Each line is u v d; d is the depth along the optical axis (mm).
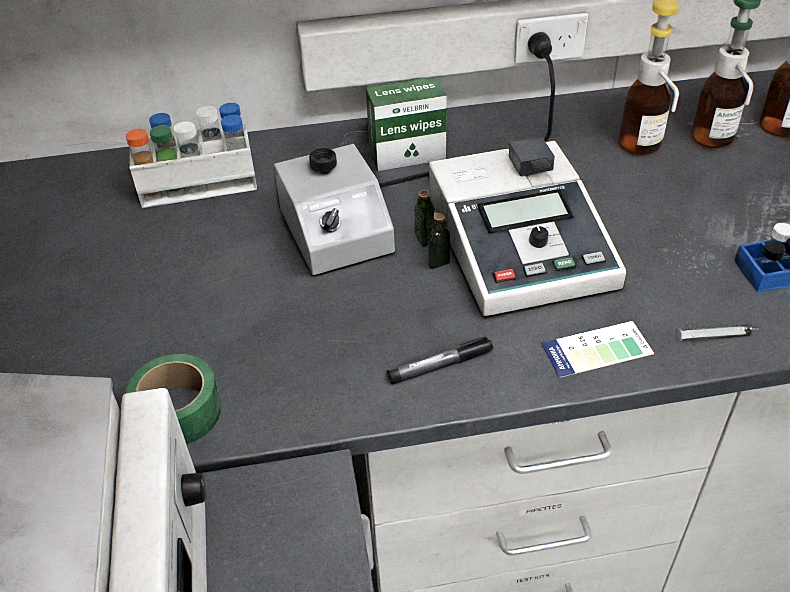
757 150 1407
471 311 1159
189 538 800
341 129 1481
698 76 1573
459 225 1190
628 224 1280
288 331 1141
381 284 1201
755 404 1168
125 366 1104
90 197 1362
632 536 1365
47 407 744
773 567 1543
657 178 1359
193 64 1384
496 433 1107
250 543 919
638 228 1273
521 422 1049
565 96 1538
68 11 1289
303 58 1357
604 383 1064
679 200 1318
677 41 1456
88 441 730
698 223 1278
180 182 1322
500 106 1520
